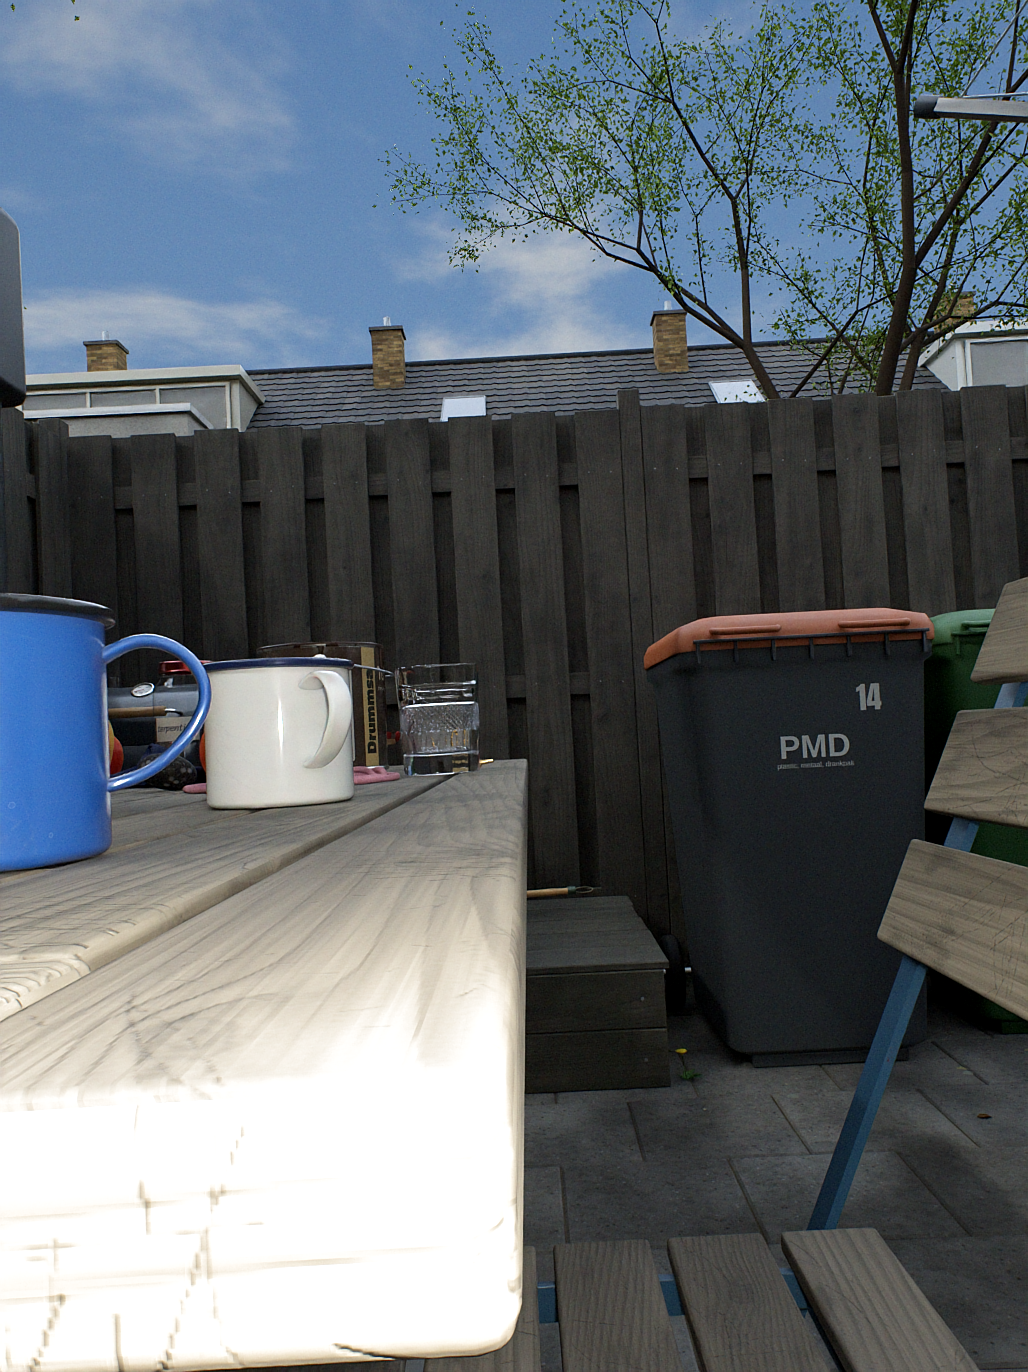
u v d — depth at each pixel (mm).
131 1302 91
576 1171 1776
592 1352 481
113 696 2582
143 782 1012
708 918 2343
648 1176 1742
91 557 3178
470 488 3177
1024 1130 1861
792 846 2247
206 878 251
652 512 3168
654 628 3151
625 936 2458
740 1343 482
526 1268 559
